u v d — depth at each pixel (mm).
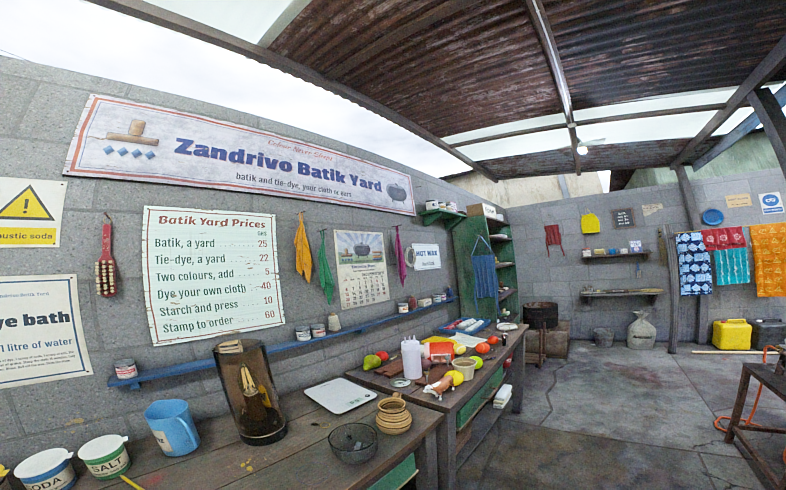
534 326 2390
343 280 1047
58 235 376
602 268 2350
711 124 973
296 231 915
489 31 750
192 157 635
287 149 899
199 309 620
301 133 967
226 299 686
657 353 1667
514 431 1149
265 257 804
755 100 579
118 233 488
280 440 483
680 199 1768
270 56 874
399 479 466
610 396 1266
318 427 553
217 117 699
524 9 601
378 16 703
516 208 3018
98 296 434
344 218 1099
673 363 1418
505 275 2173
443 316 1607
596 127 1496
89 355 388
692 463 537
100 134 433
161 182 568
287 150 899
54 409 292
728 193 1441
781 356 464
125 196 503
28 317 307
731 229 1237
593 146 1844
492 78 1112
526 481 738
